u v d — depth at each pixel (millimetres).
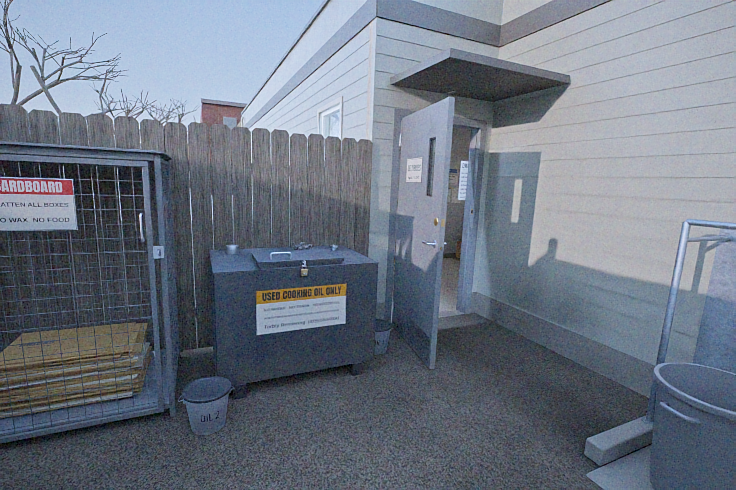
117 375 2209
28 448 1937
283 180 3101
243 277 2318
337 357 2701
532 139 3475
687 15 2358
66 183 1806
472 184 4021
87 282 2650
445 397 2556
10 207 1734
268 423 2212
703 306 2341
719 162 2242
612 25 2778
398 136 3490
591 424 2322
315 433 2141
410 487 1786
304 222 3240
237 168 2935
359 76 3594
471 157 4027
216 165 2867
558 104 3213
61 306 2559
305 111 5378
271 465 1889
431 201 2856
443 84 3276
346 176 3330
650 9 2546
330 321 2625
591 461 2004
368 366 2944
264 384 2628
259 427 2173
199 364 2870
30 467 1814
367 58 3426
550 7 3230
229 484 1762
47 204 1789
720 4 2205
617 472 1926
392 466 1914
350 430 2178
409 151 3297
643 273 2650
